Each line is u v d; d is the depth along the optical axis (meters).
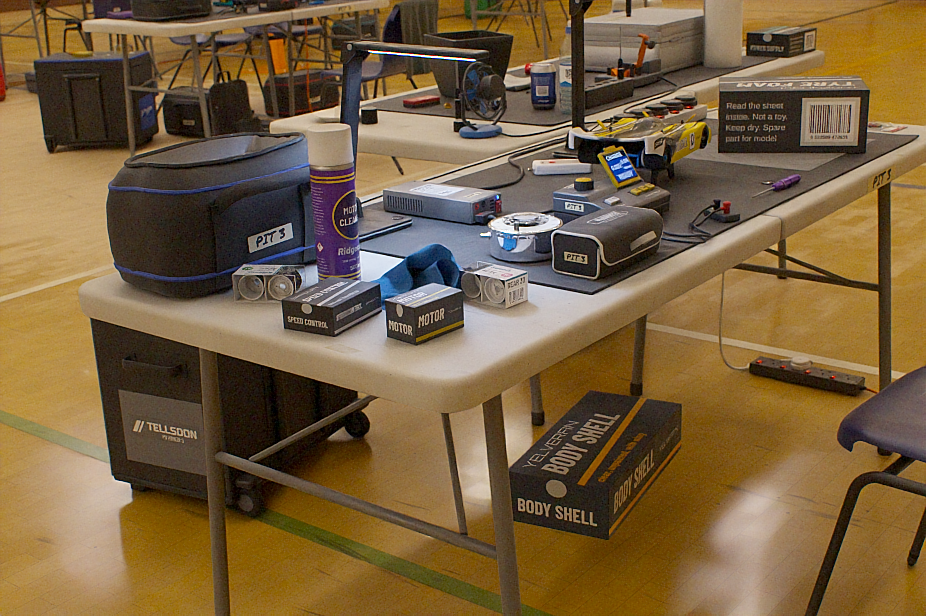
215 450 2.130
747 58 4.032
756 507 2.739
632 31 3.749
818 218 2.300
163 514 2.811
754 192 2.330
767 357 3.492
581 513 2.371
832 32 10.750
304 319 1.687
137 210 1.826
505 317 1.722
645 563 2.532
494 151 2.827
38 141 7.250
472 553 2.595
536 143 2.868
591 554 2.573
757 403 3.277
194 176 1.816
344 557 2.599
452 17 13.239
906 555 2.526
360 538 2.673
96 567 2.600
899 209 5.089
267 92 7.689
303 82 7.711
